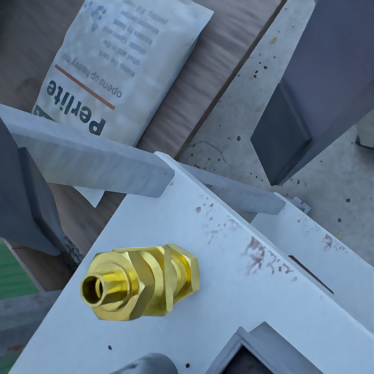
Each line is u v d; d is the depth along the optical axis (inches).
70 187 36.53
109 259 9.71
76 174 9.99
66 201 36.58
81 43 32.80
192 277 11.77
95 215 34.91
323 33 3.43
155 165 12.67
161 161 13.72
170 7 30.12
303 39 3.73
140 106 30.87
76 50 32.96
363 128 25.80
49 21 40.12
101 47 31.74
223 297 12.55
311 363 11.08
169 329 13.27
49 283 42.03
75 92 32.75
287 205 28.43
